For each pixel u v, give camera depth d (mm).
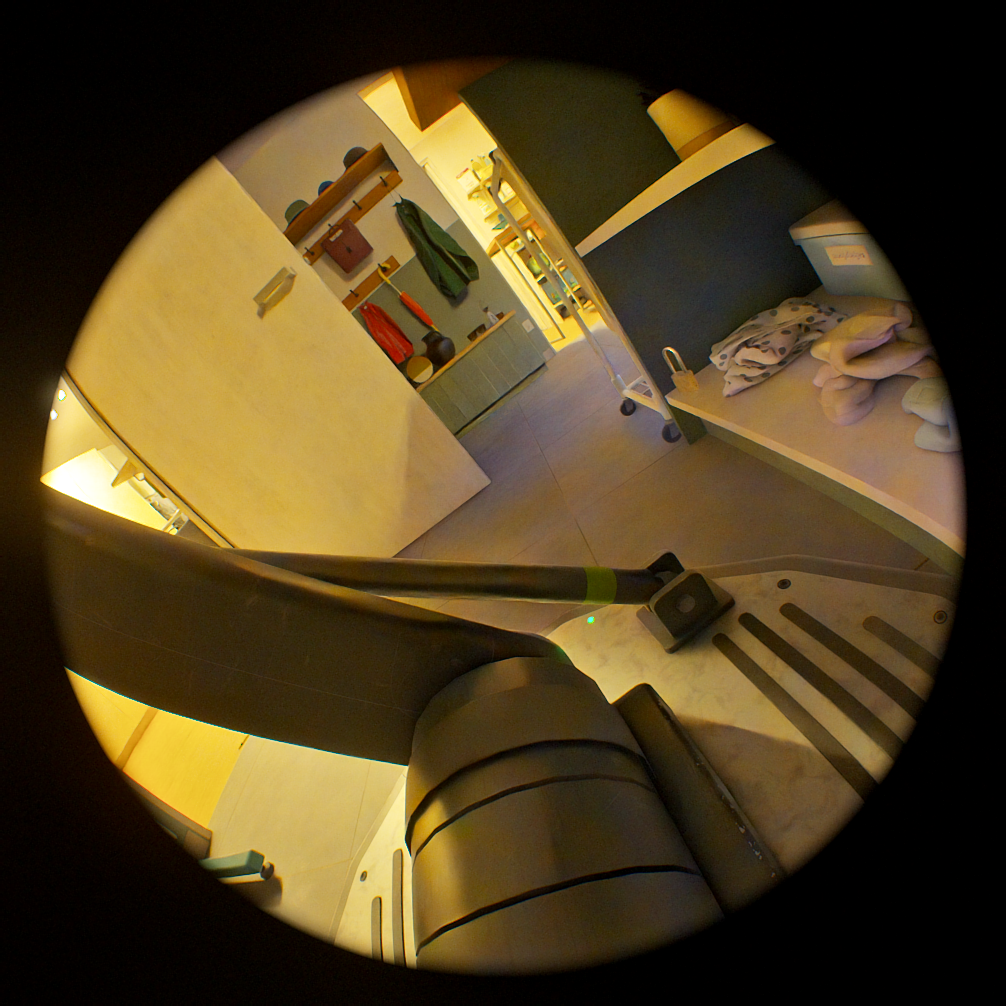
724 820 146
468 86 598
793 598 239
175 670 181
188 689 186
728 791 181
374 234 2623
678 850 127
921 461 344
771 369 654
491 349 2654
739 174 674
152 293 1235
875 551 454
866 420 435
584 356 2357
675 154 661
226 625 178
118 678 177
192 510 1628
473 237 2668
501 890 109
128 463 1631
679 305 786
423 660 203
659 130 641
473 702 181
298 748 1017
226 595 173
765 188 685
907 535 420
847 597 215
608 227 545
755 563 278
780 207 700
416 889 132
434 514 1681
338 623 189
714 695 228
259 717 198
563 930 94
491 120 630
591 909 98
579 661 317
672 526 753
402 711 212
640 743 196
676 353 758
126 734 2531
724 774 191
